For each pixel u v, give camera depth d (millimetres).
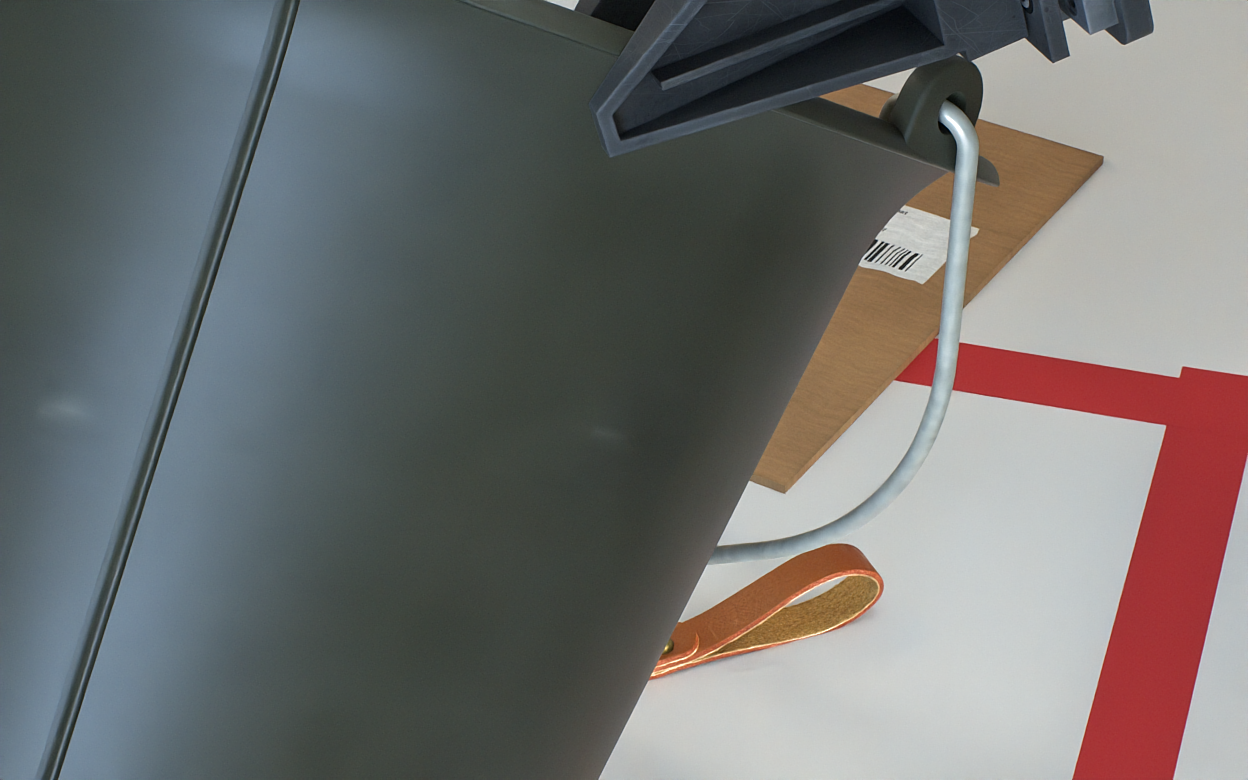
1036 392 1304
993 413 1294
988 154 1444
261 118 692
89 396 710
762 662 1173
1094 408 1295
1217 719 1145
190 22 691
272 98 692
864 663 1172
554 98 696
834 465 1268
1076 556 1220
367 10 682
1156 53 1522
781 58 686
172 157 697
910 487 1256
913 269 1370
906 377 1314
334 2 682
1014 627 1187
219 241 698
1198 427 1284
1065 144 1458
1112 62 1516
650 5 696
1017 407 1297
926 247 1384
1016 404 1299
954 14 669
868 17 689
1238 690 1158
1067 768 1126
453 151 698
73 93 702
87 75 700
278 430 709
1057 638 1182
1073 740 1137
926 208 1409
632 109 680
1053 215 1411
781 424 1283
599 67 692
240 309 702
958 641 1181
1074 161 1438
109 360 708
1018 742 1137
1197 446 1274
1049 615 1192
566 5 1566
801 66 682
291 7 683
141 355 706
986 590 1205
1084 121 1473
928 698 1156
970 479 1259
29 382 713
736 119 678
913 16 685
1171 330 1339
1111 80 1503
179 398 707
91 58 699
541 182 705
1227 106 1482
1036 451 1273
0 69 709
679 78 673
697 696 1159
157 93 696
